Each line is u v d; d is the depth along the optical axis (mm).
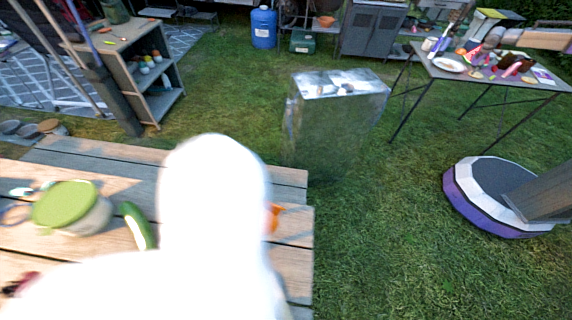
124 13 1648
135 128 1823
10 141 1793
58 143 1229
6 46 1805
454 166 1568
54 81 2388
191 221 127
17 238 603
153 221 655
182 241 127
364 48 2804
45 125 1743
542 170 1809
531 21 3388
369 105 1061
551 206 1103
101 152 1198
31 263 564
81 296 123
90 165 1137
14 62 2617
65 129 1840
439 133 2066
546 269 1293
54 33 1656
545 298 1183
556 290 1223
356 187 1628
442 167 1779
